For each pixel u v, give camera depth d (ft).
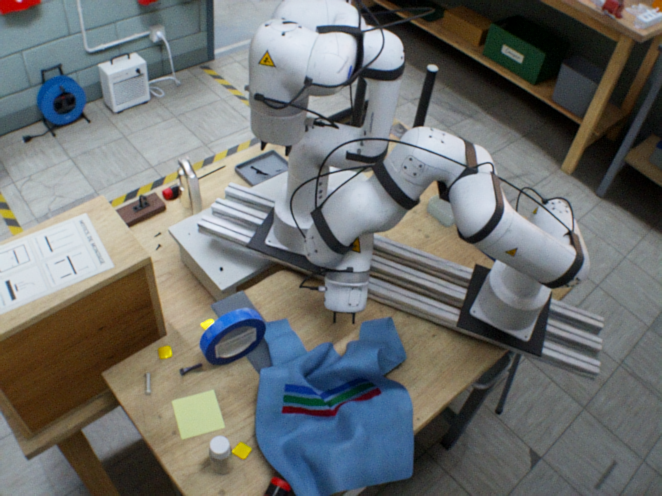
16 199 8.009
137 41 9.699
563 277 2.848
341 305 3.277
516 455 6.331
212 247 4.130
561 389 7.005
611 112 10.463
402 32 12.981
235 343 3.273
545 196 9.556
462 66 12.238
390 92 2.962
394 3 12.368
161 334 3.682
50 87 8.819
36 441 3.349
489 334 3.624
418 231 4.342
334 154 3.316
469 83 11.768
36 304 2.828
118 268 3.060
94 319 3.129
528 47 10.352
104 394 3.635
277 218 3.779
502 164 9.994
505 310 3.533
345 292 3.260
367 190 2.893
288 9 2.330
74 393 3.400
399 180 2.805
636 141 10.922
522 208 9.260
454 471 6.127
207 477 2.906
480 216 2.592
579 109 10.045
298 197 3.618
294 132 2.424
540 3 11.125
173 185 4.933
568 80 9.918
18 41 8.137
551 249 2.737
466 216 2.625
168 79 10.537
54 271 2.983
